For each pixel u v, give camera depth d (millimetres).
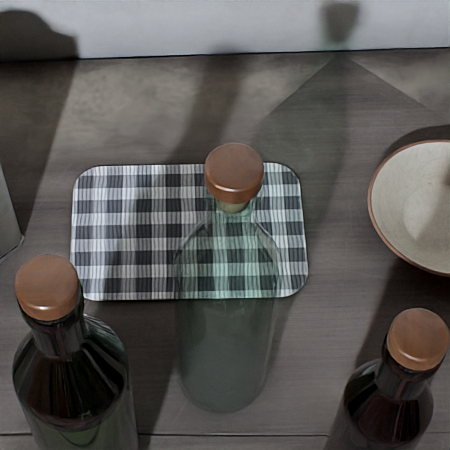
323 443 682
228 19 837
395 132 821
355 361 714
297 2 821
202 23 840
